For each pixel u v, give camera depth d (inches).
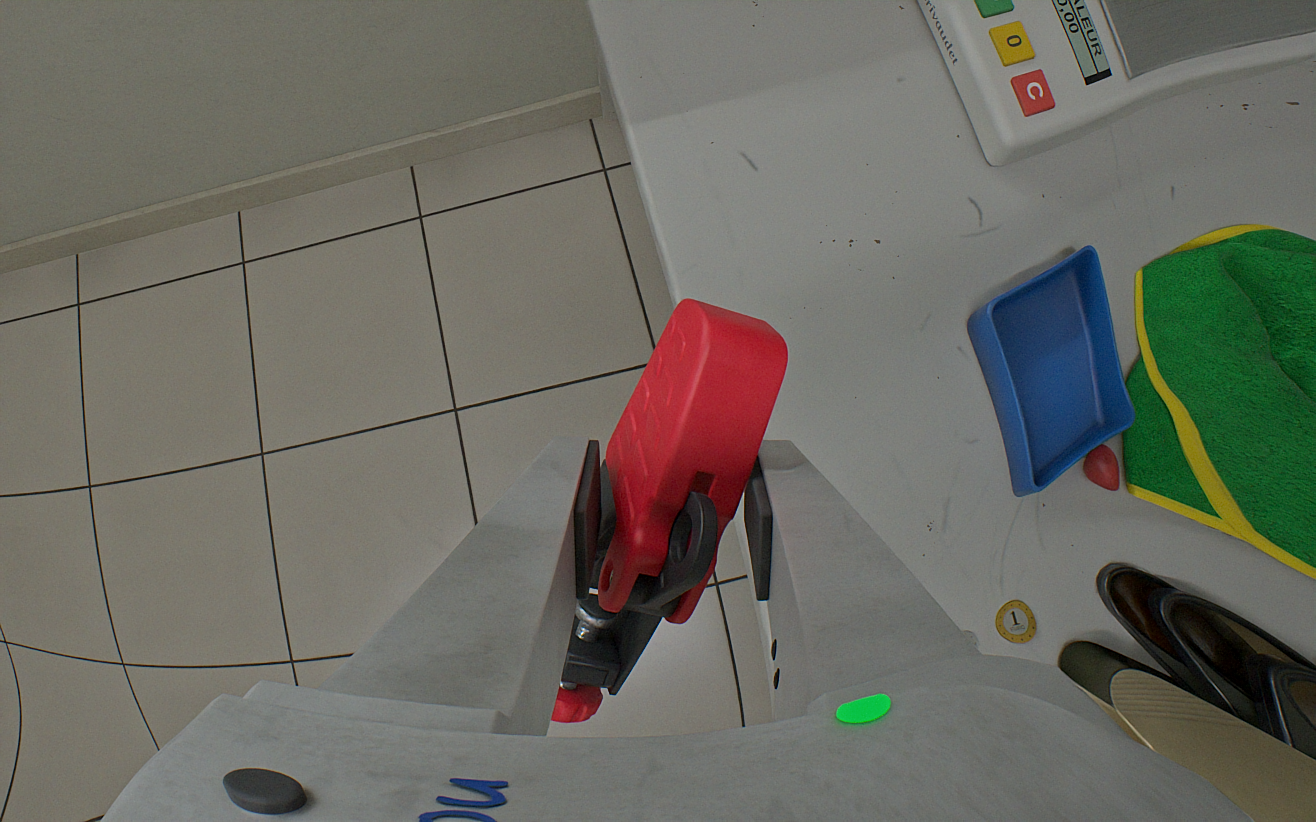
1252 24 16.55
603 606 5.92
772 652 4.57
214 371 52.57
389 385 50.26
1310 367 15.49
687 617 5.84
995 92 18.02
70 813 42.98
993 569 15.68
